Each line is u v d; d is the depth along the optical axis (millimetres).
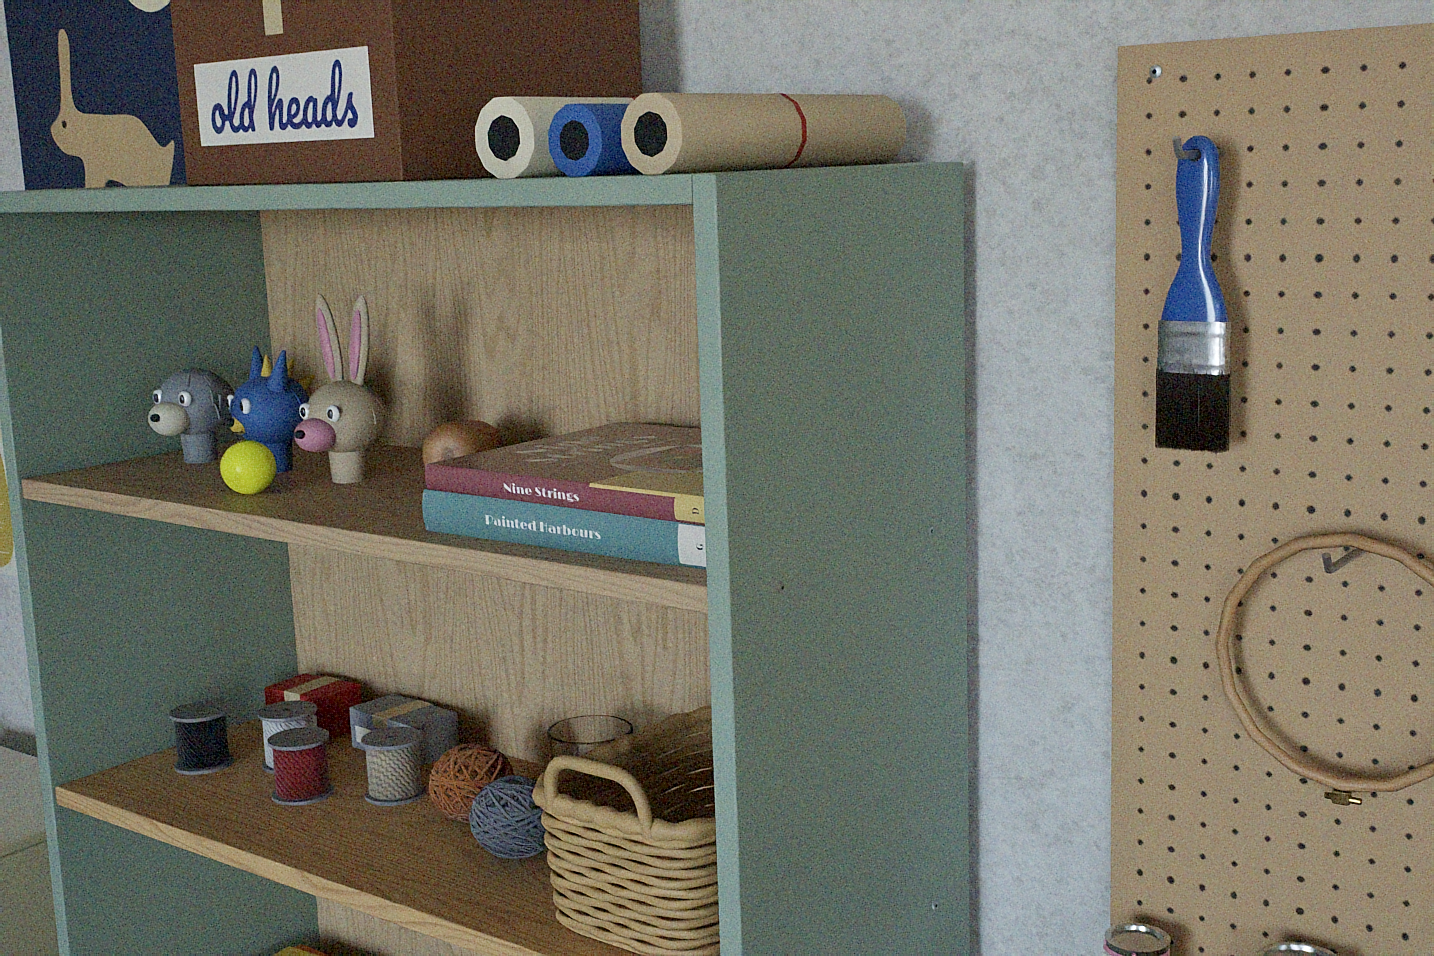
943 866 1433
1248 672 1286
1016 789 1456
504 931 1383
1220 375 1209
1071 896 1441
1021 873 1467
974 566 1444
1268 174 1215
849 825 1308
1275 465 1247
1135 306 1292
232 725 1921
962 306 1378
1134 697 1347
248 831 1612
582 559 1268
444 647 1826
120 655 1799
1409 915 1243
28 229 1677
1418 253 1162
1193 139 1197
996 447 1412
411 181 1282
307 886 1515
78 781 1762
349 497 1538
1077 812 1424
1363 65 1164
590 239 1604
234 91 1428
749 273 1146
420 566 1828
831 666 1269
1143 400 1301
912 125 1410
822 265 1214
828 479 1244
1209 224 1200
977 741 1472
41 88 2157
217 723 1777
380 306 1797
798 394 1204
